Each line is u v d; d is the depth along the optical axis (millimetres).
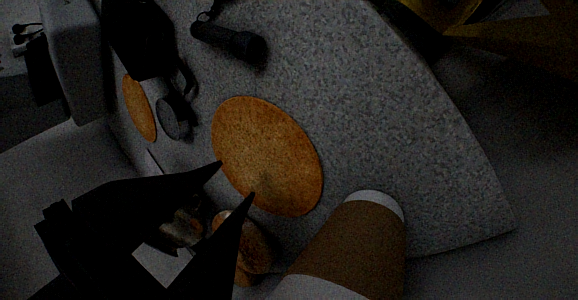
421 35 722
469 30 274
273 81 133
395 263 80
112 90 350
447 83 406
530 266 63
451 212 103
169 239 216
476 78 296
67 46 213
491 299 70
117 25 153
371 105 106
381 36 88
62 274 55
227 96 163
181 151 261
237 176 202
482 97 239
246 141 170
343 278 70
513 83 189
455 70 422
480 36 208
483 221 93
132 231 79
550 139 100
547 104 120
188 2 140
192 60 168
